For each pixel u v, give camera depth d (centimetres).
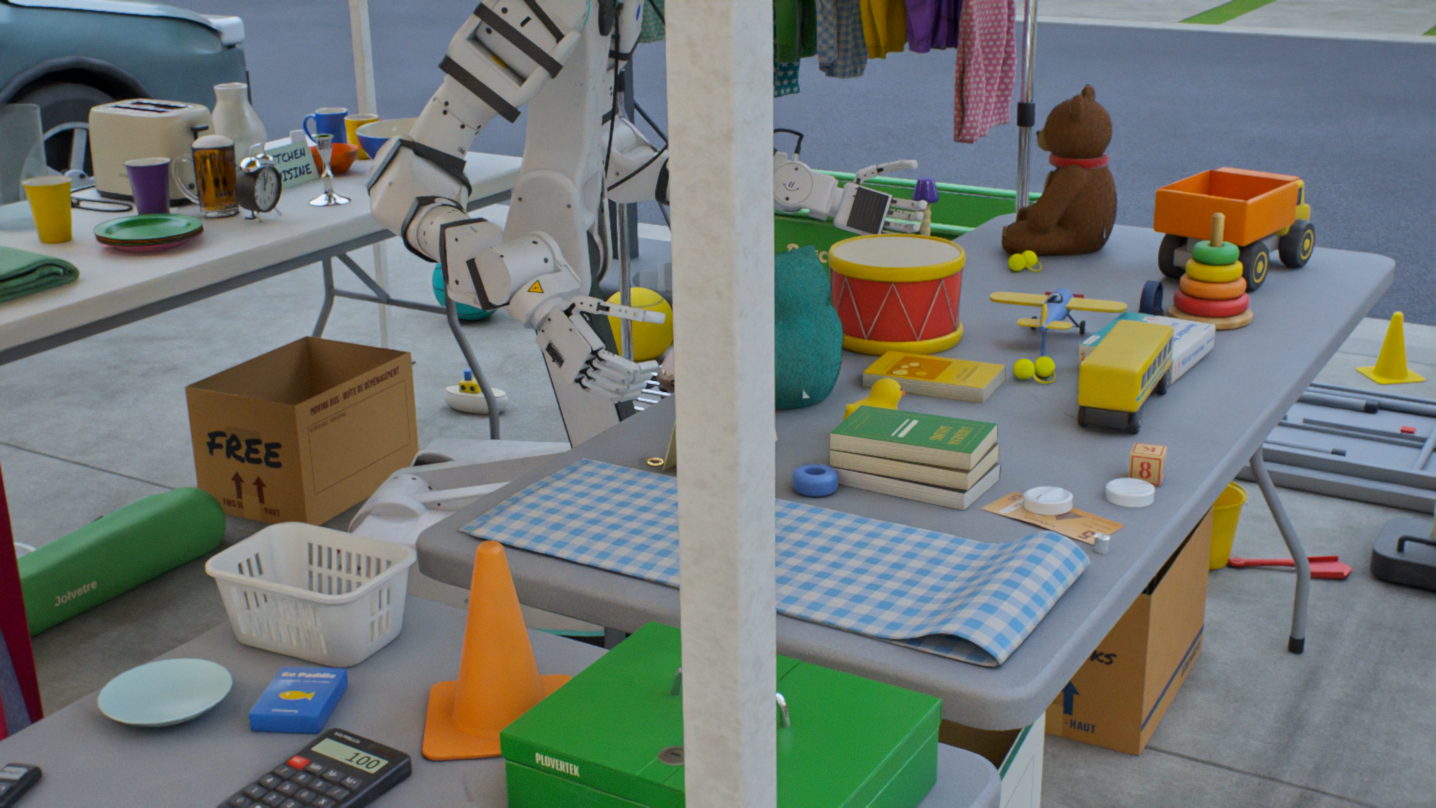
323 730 159.1
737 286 76.5
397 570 171.5
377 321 532.6
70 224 330.4
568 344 220.9
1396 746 288.2
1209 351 255.0
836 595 178.3
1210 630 328.9
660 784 134.2
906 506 201.6
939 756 153.1
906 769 141.4
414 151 247.8
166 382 479.8
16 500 400.1
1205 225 280.4
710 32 73.1
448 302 404.0
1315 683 308.9
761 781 86.9
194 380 481.1
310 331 523.7
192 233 325.9
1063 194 302.3
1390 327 463.4
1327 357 260.4
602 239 295.7
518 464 307.4
